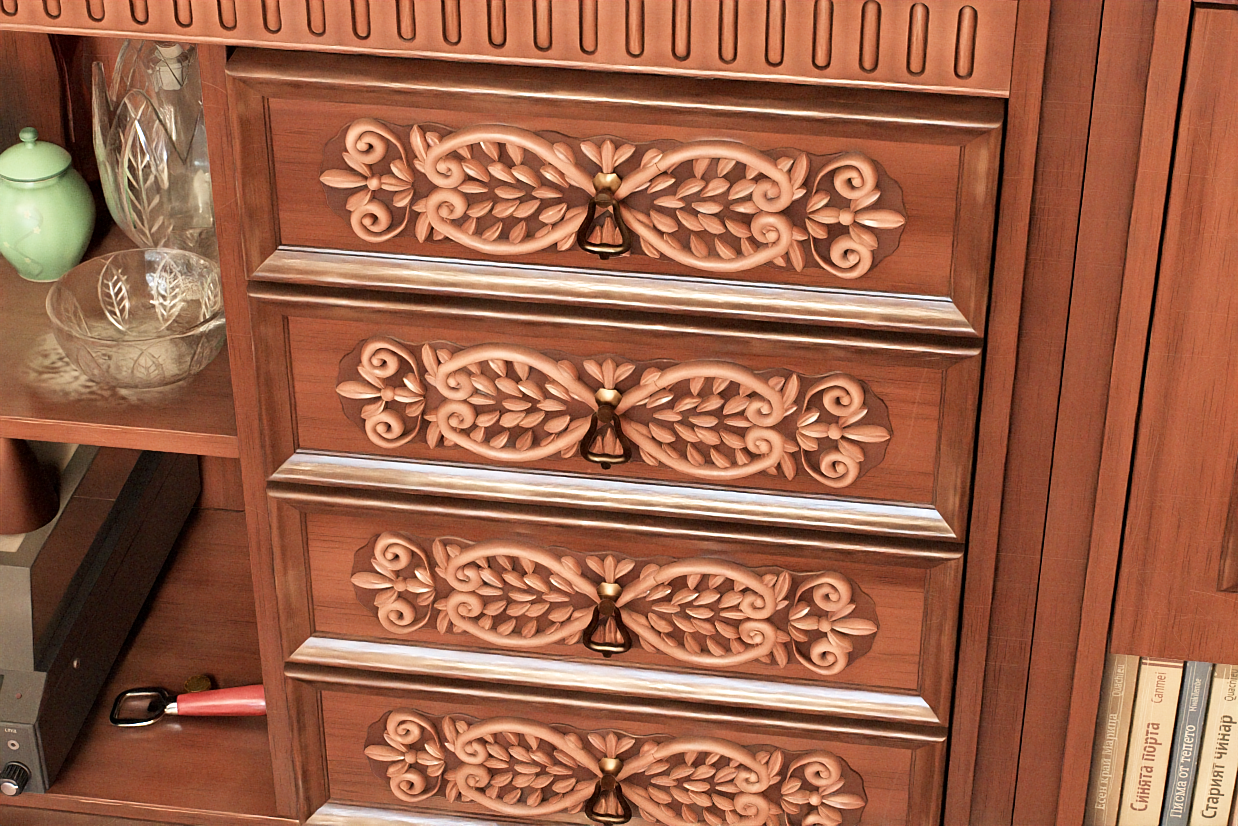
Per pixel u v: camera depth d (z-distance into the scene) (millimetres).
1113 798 1751
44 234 1767
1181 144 1410
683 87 1439
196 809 1815
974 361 1491
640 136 1455
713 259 1487
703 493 1582
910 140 1426
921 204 1451
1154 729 1713
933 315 1483
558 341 1541
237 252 1550
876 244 1465
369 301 1535
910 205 1453
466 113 1464
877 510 1568
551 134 1462
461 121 1468
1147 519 1551
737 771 1704
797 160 1444
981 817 1717
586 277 1508
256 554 1679
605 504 1591
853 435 1539
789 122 1428
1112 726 1716
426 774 1753
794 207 1464
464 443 1584
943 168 1437
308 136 1489
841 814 1715
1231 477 1525
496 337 1547
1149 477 1534
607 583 1631
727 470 1567
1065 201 1452
